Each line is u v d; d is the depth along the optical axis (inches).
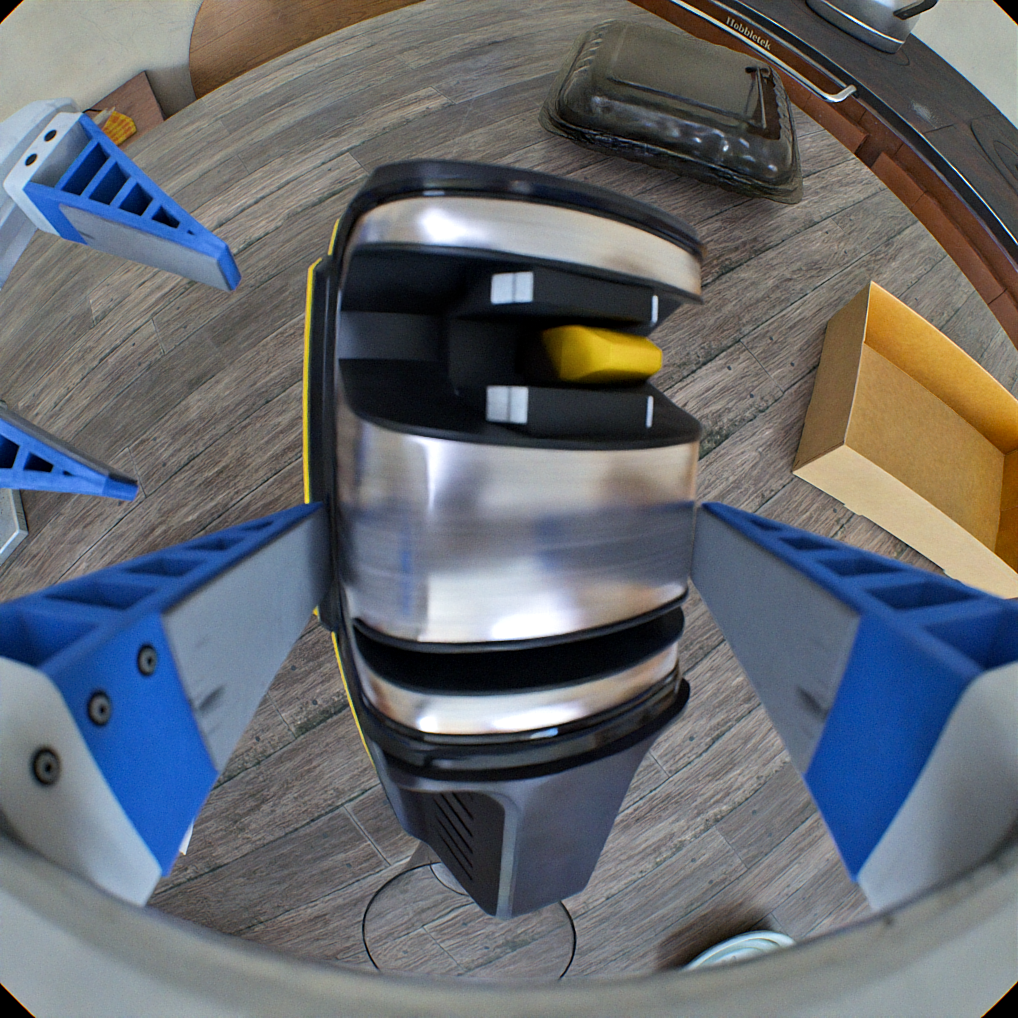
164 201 3.47
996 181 14.22
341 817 10.03
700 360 12.46
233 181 14.13
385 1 34.47
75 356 12.69
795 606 2.34
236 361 12.46
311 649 10.89
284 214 13.63
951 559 10.46
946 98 16.04
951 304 13.32
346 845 9.86
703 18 18.22
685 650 10.91
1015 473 11.17
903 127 15.11
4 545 10.74
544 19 16.63
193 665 2.03
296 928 9.23
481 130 14.41
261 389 12.27
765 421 12.11
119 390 12.35
